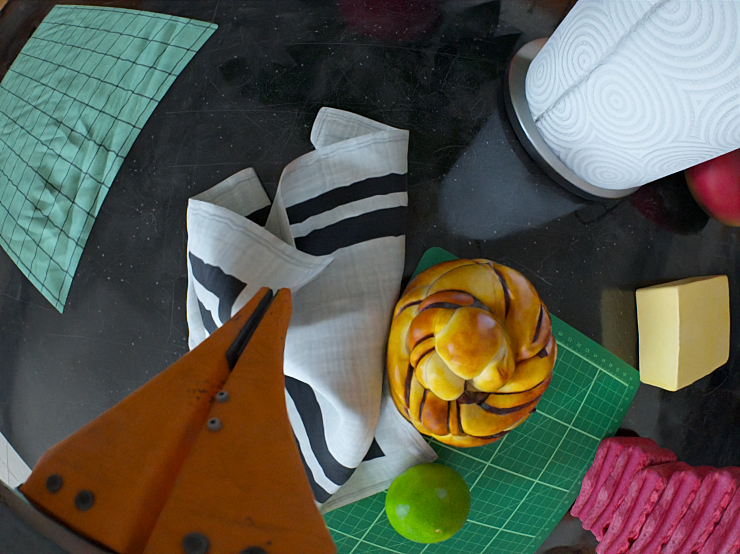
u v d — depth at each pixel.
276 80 0.224
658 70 0.098
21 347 0.208
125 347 0.214
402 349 0.173
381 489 0.212
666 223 0.231
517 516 0.216
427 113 0.227
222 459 0.054
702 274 0.232
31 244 0.212
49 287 0.211
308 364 0.175
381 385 0.183
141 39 0.222
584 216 0.228
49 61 0.218
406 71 0.227
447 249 0.223
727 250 0.235
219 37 0.224
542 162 0.219
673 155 0.136
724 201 0.179
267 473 0.053
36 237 0.212
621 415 0.221
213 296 0.146
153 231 0.217
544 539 0.215
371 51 0.227
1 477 1.011
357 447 0.176
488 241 0.225
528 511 0.216
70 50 0.219
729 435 0.228
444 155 0.226
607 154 0.172
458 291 0.168
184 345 0.216
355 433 0.171
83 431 0.052
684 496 0.120
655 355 0.203
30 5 0.220
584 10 0.125
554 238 0.226
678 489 0.128
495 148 0.227
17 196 0.212
